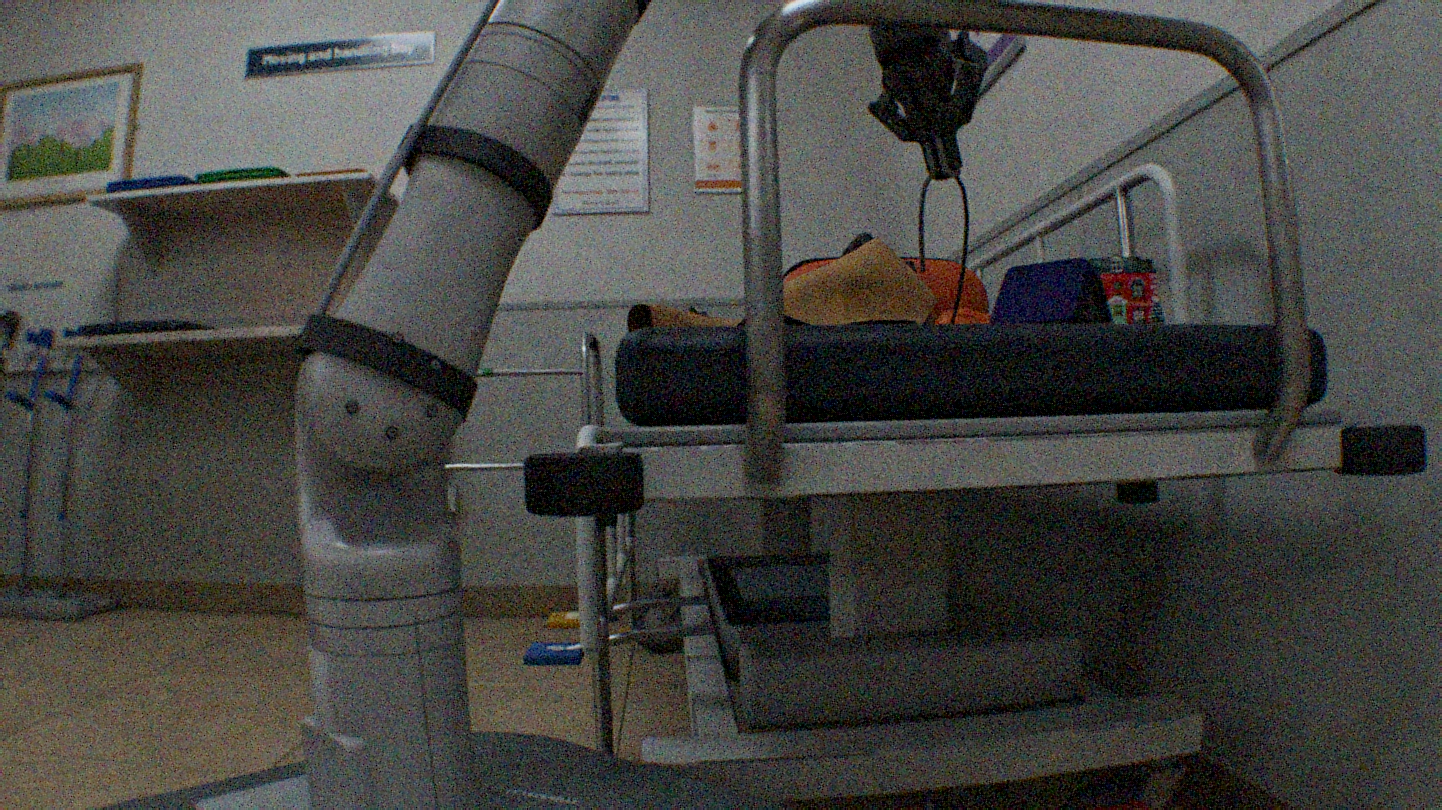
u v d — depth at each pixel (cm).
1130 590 129.3
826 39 285.2
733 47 283.0
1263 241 94.8
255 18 273.3
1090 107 137.1
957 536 216.0
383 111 274.9
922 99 78.2
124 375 248.4
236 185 241.4
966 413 63.2
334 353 42.1
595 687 102.2
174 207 255.2
